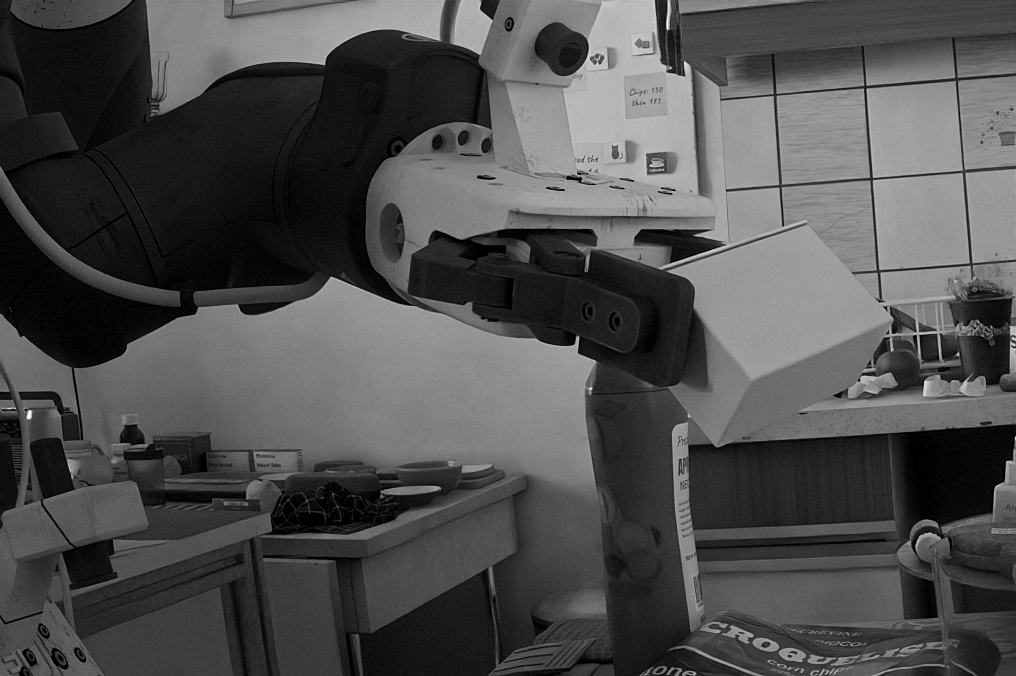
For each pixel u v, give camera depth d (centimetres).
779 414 40.3
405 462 227.7
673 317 37.4
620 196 44.0
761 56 229.5
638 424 79.5
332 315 230.4
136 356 232.2
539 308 38.9
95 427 231.8
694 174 227.7
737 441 165.0
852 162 227.3
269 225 51.8
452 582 193.8
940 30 198.2
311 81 54.3
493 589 219.1
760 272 40.4
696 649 74.1
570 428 226.6
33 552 31.8
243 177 51.7
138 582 101.2
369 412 228.8
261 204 51.5
